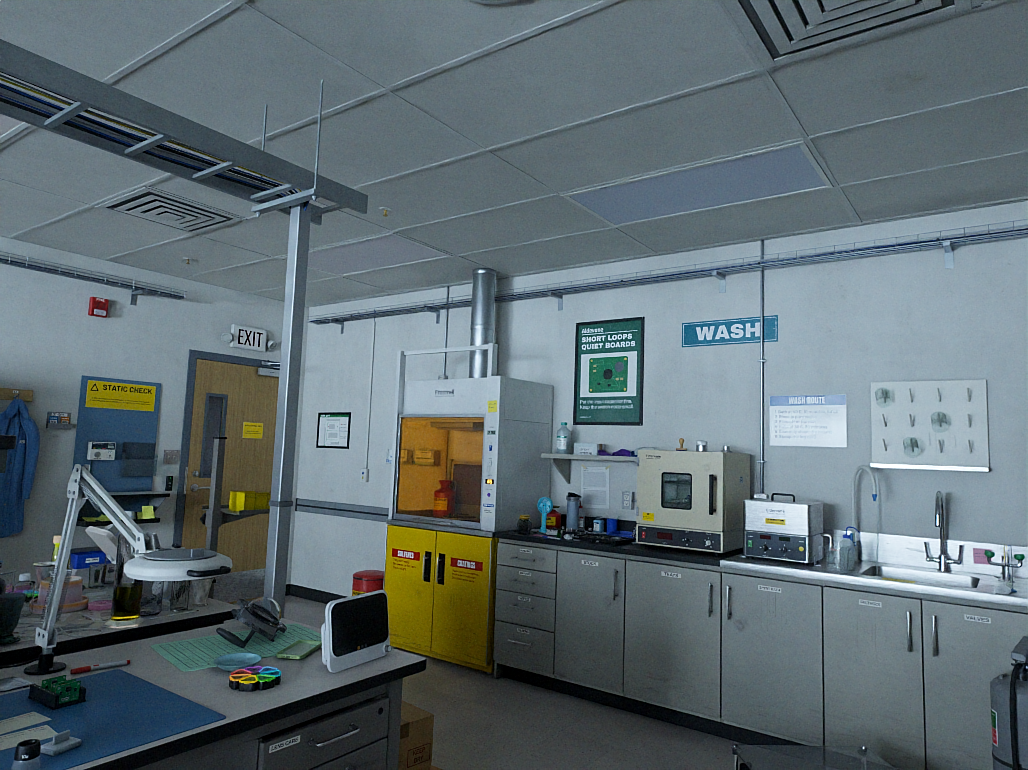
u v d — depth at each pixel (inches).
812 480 154.25
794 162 122.52
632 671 147.84
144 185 145.05
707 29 85.79
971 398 137.92
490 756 126.63
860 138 113.01
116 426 208.22
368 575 212.02
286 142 122.13
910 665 118.59
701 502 146.46
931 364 143.13
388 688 75.94
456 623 176.05
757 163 123.44
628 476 180.60
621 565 151.80
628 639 149.10
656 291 181.26
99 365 205.32
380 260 196.23
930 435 141.35
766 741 134.13
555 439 194.96
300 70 98.53
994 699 103.68
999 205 139.09
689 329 174.65
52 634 70.47
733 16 82.64
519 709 150.17
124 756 51.59
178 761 57.26
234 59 96.39
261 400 248.29
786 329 160.86
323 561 247.13
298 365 102.53
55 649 79.33
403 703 97.58
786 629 130.70
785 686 129.82
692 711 140.30
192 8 85.46
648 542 152.56
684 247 174.38
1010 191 132.52
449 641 176.79
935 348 143.00
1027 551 130.27
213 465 107.85
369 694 74.03
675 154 121.23
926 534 140.64
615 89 100.48
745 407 164.58
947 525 138.71
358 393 245.31
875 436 147.17
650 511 153.00
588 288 188.68
